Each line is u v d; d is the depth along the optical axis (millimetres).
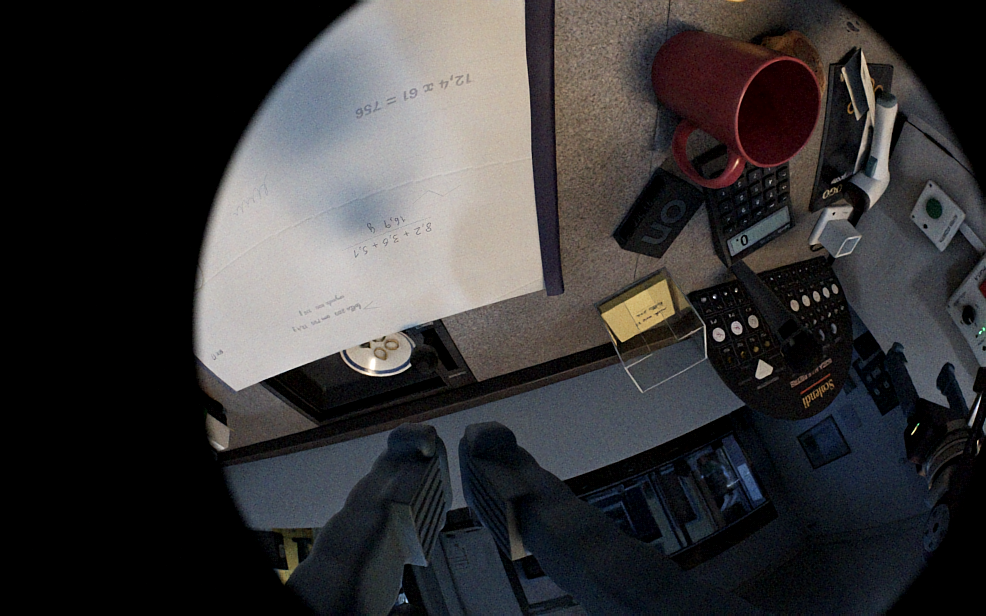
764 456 4574
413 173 181
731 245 354
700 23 154
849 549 2450
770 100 176
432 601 2761
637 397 449
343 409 437
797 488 3904
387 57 109
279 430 320
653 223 284
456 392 415
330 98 108
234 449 288
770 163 174
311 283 198
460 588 3250
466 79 145
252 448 303
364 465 360
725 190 287
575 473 385
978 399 125
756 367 429
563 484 86
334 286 214
